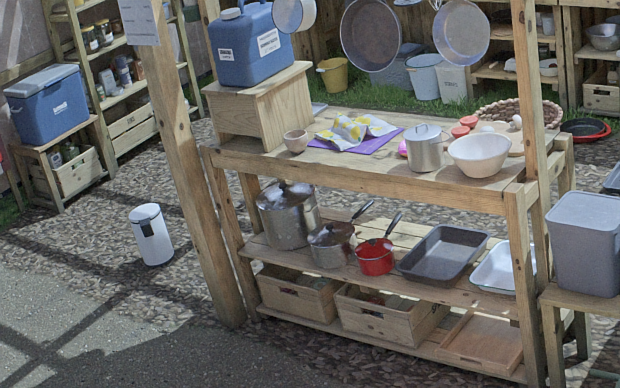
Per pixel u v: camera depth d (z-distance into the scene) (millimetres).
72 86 4217
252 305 3264
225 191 3029
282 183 3123
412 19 5792
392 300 3291
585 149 4634
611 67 4977
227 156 2880
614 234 2501
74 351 3117
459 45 2425
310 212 3127
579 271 2619
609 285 2605
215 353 3125
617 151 4594
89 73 4389
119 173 4698
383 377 2999
